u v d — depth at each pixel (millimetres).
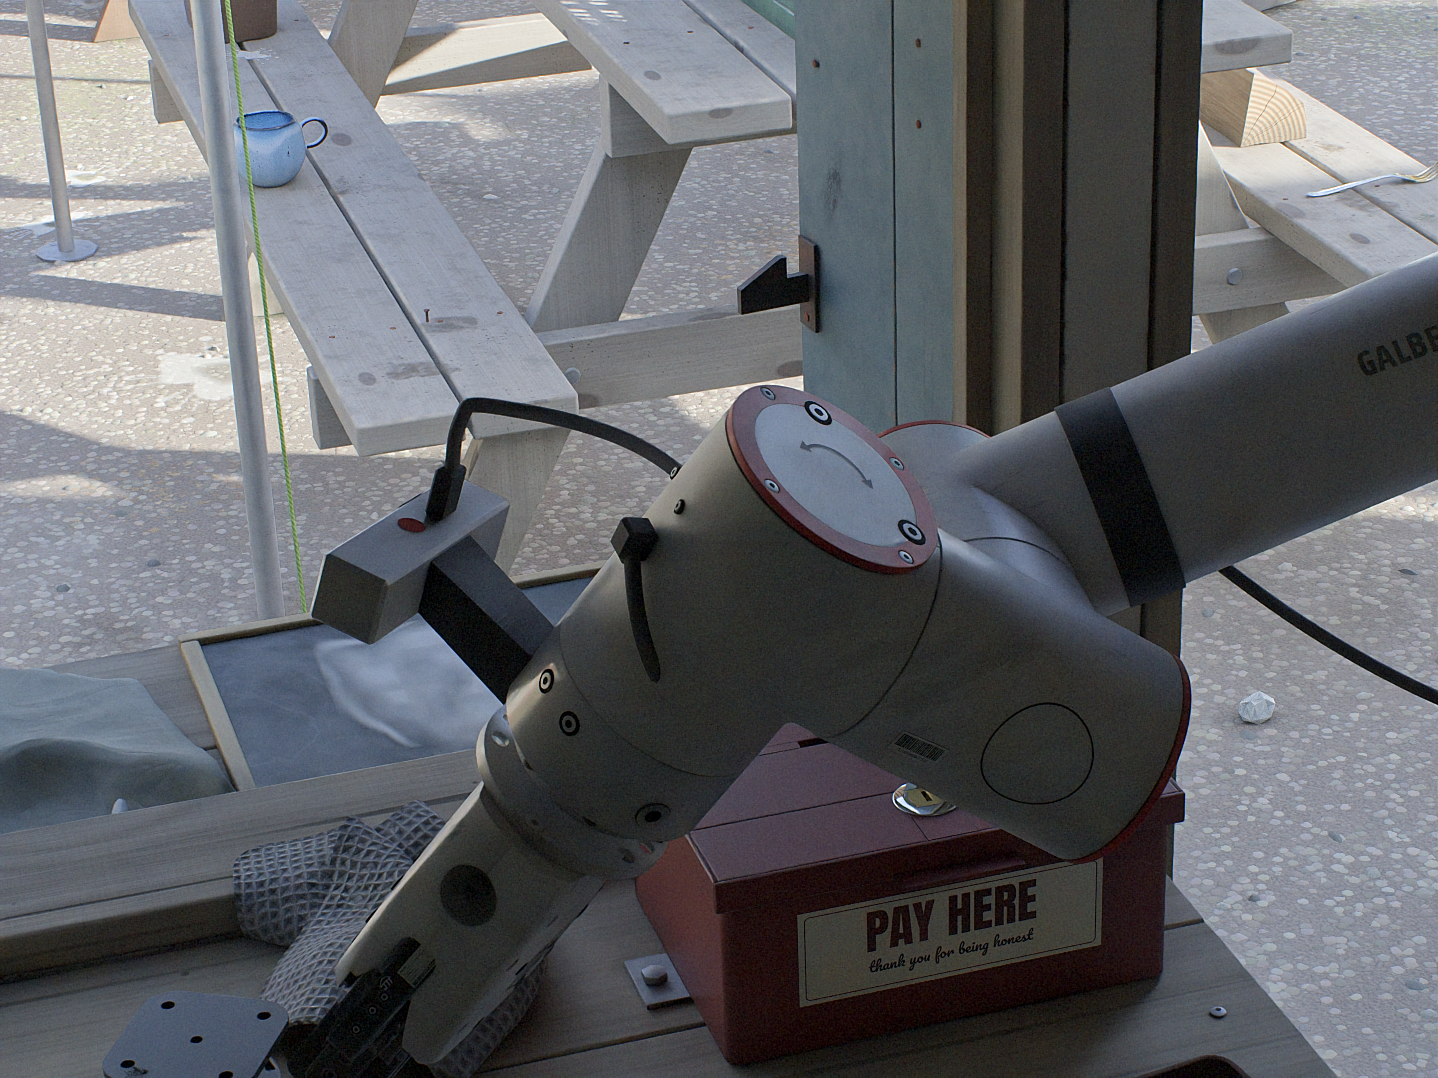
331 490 4190
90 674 1809
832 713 992
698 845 1412
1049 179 1514
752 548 957
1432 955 3097
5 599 3925
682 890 1463
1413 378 1085
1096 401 1111
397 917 1044
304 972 1464
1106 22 1491
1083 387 1570
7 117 5725
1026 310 1540
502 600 1047
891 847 1406
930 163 1854
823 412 1005
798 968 1420
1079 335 1557
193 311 4806
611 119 3480
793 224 5067
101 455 4321
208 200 5271
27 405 4491
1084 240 1536
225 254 2932
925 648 983
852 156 1954
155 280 4934
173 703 1774
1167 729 1017
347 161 4060
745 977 1413
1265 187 3850
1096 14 1487
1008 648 995
